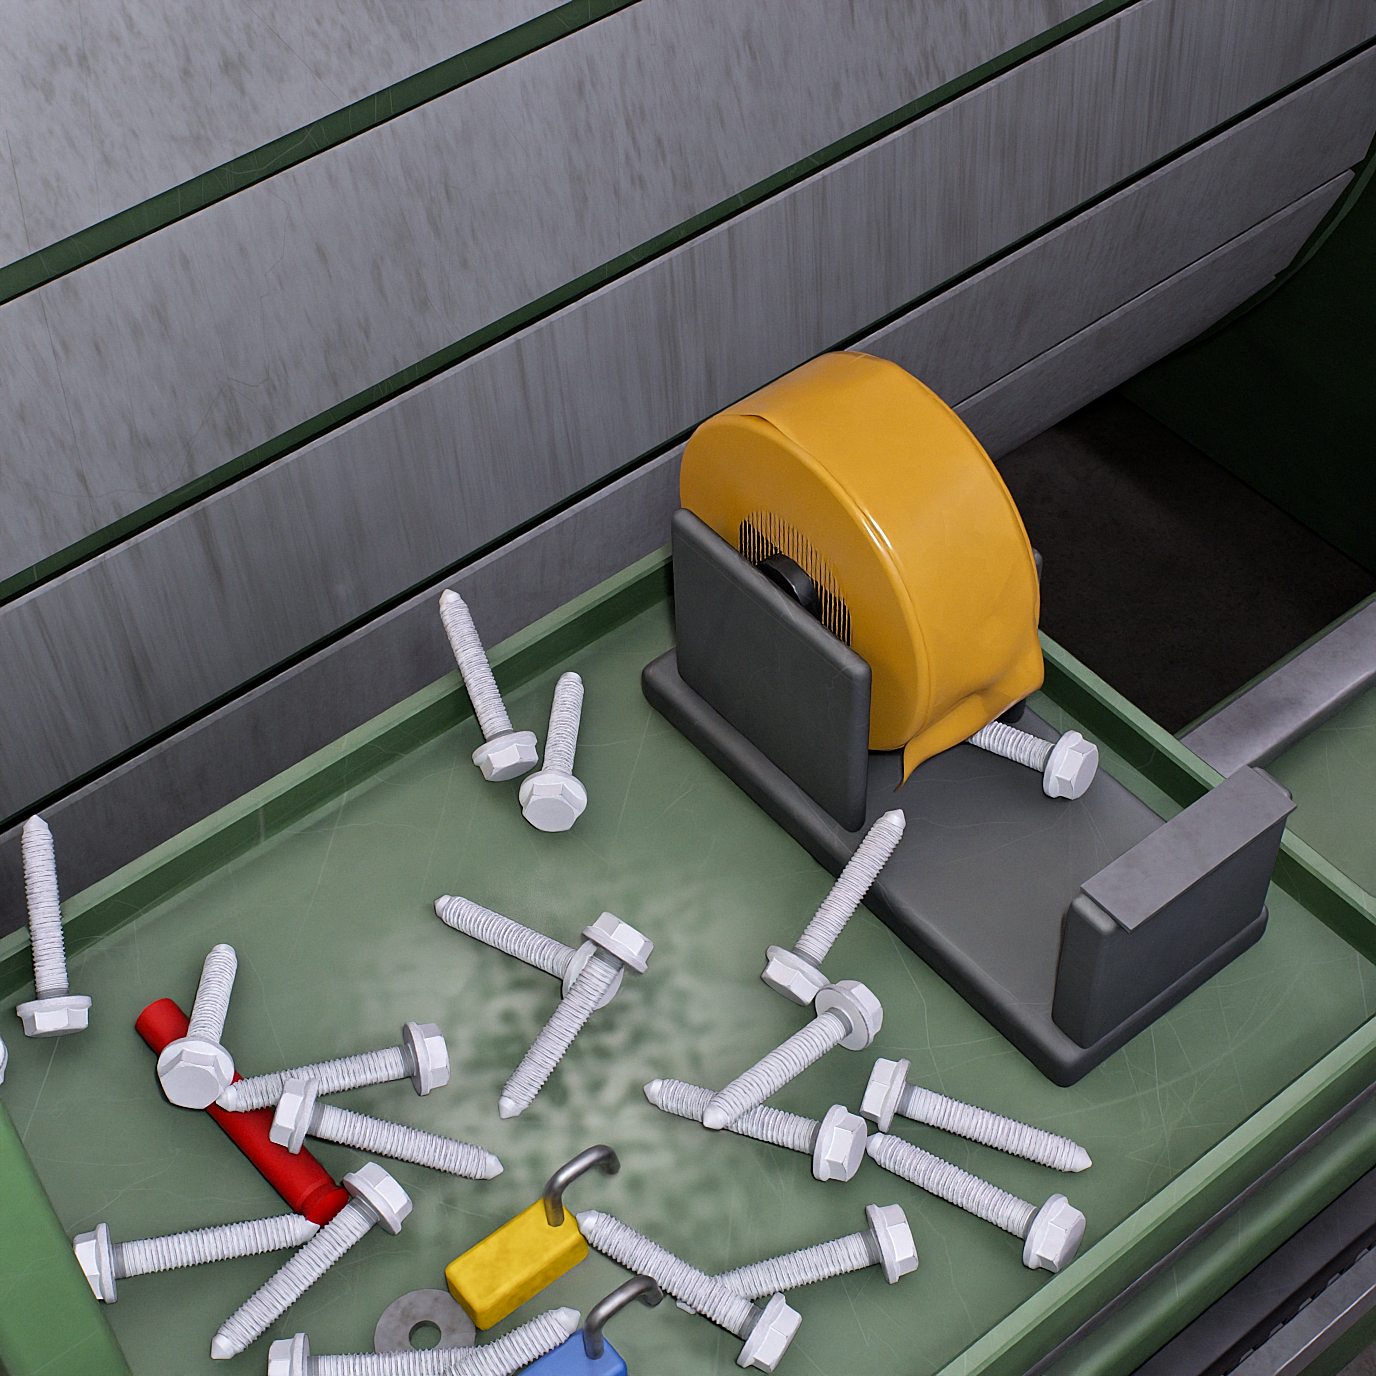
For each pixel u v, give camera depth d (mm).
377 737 606
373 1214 519
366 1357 497
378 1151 529
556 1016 545
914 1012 562
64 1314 319
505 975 572
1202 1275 819
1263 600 1998
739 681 584
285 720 966
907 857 575
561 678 626
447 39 849
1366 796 953
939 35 987
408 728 612
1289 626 1978
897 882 570
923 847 576
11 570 825
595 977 546
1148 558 2034
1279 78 1157
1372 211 1681
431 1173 537
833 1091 548
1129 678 1945
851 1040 552
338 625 944
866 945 575
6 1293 307
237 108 812
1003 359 1170
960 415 1189
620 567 1062
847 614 545
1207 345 1899
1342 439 1827
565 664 637
